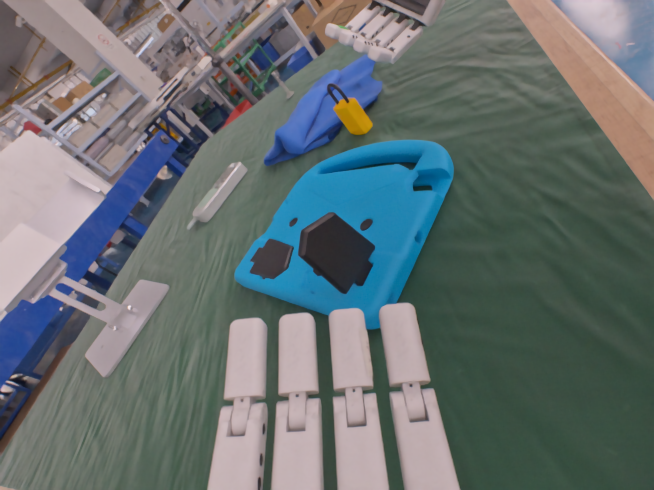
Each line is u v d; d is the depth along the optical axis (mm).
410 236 259
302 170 502
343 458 104
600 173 215
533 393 167
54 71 11430
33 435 521
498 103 318
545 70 306
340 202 347
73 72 13388
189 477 273
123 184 2142
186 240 635
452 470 99
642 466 132
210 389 324
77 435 433
